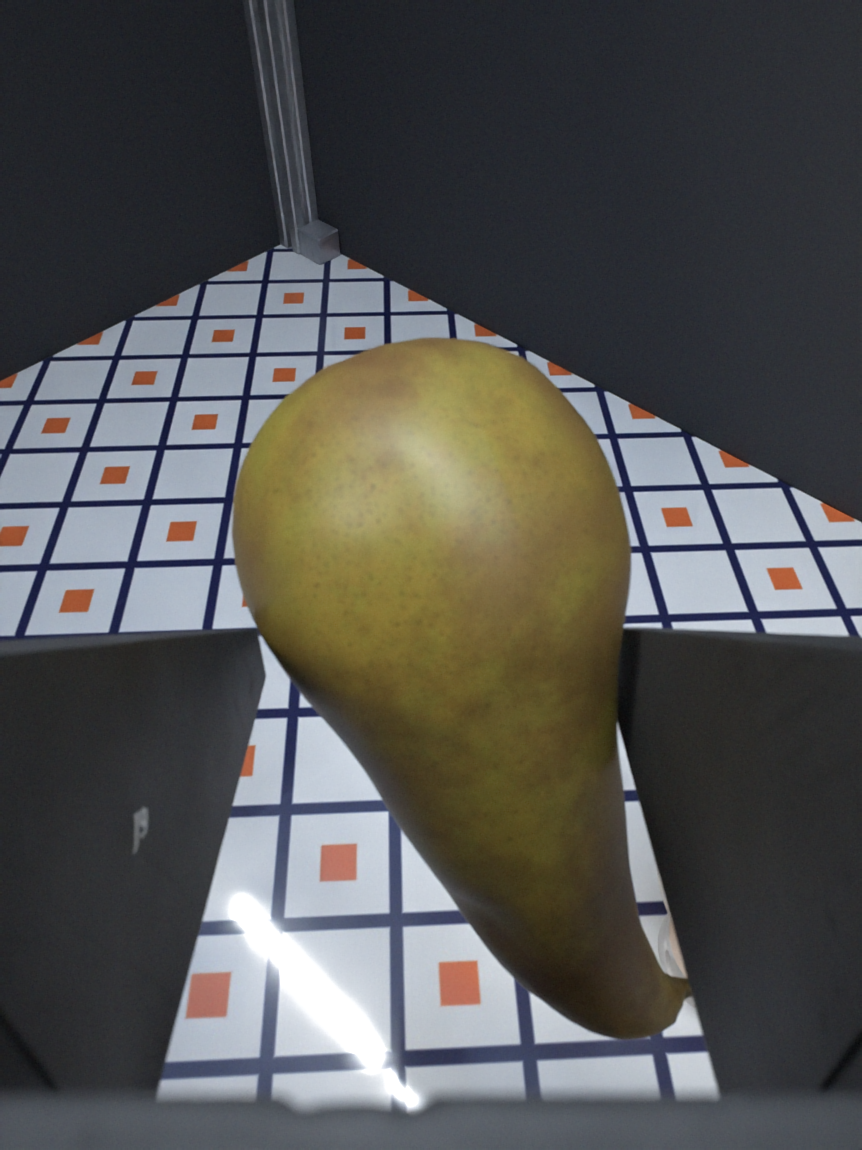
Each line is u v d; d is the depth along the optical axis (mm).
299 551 97
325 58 620
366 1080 329
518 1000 348
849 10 374
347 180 685
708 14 416
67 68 540
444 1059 334
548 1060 334
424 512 92
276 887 378
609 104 482
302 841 392
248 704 122
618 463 569
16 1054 55
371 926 367
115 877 71
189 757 92
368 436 95
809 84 403
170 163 634
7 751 53
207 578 499
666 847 99
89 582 496
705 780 85
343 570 94
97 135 579
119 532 524
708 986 84
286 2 602
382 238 699
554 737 106
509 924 120
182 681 90
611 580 103
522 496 94
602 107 486
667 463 569
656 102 462
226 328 674
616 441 584
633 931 128
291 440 101
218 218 695
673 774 96
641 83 461
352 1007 346
